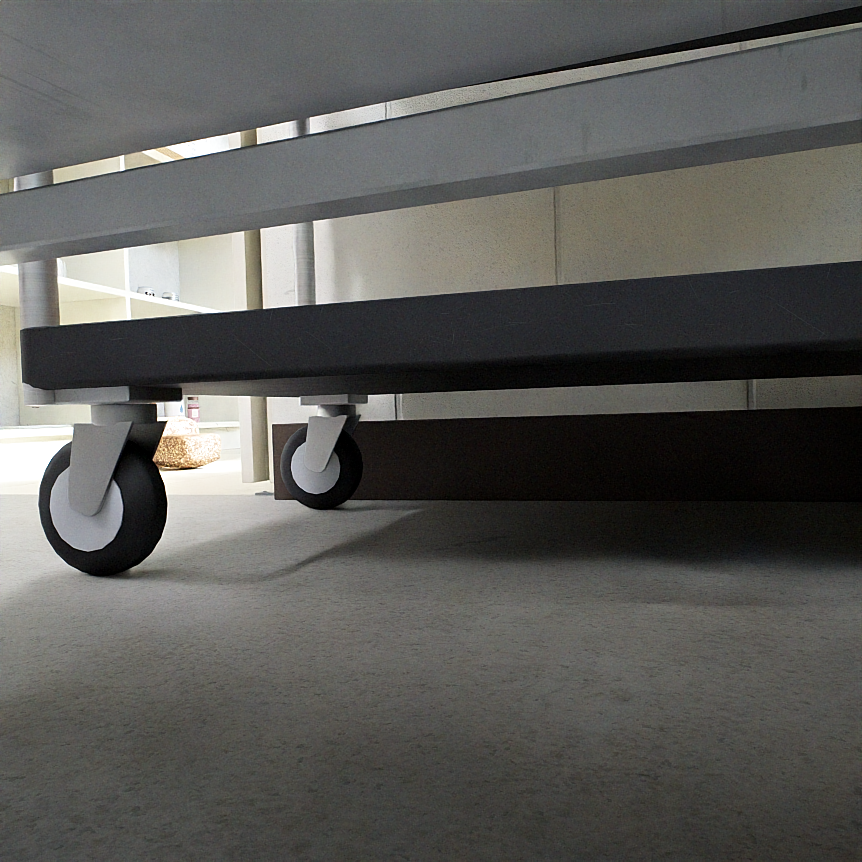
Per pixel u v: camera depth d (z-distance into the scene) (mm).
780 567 494
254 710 280
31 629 402
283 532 715
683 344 387
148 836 197
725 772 222
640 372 537
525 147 228
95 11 193
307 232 899
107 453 516
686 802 206
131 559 526
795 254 811
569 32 212
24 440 1932
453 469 927
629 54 788
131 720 275
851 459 798
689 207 841
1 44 209
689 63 210
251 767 235
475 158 233
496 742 247
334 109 260
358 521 773
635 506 820
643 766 227
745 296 378
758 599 416
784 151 219
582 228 875
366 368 440
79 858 188
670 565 511
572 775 223
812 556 526
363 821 201
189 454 1639
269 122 270
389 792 216
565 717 265
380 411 956
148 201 281
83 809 212
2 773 236
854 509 745
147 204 281
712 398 840
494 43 217
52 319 518
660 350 391
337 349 444
